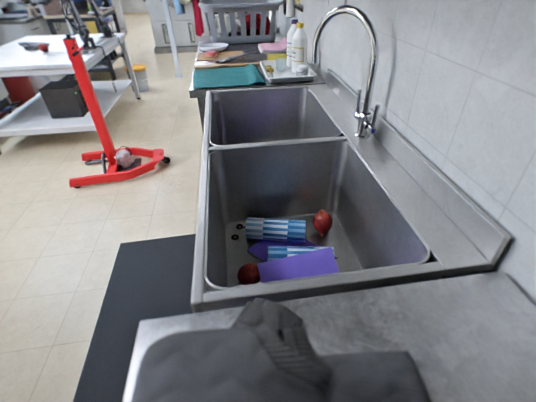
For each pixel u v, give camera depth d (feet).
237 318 1.743
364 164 3.119
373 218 3.003
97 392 4.187
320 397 1.285
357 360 1.476
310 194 3.903
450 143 2.468
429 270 2.034
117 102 13.059
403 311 1.795
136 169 8.248
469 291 1.901
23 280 5.706
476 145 2.207
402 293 1.893
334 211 4.049
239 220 3.958
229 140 5.383
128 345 4.707
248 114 5.181
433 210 2.522
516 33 1.823
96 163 8.962
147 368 1.298
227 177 3.587
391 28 3.158
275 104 5.158
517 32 1.816
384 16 3.270
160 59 18.907
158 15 18.954
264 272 3.016
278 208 3.948
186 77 15.862
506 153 1.970
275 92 5.049
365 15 3.010
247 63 6.075
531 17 1.726
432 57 2.579
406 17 2.884
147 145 9.934
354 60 4.139
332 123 3.976
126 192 7.892
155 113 12.063
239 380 1.231
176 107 12.551
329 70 4.969
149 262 6.016
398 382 1.389
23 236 6.634
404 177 2.910
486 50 2.042
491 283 1.947
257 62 6.137
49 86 9.402
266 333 1.406
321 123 4.437
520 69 1.820
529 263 1.889
